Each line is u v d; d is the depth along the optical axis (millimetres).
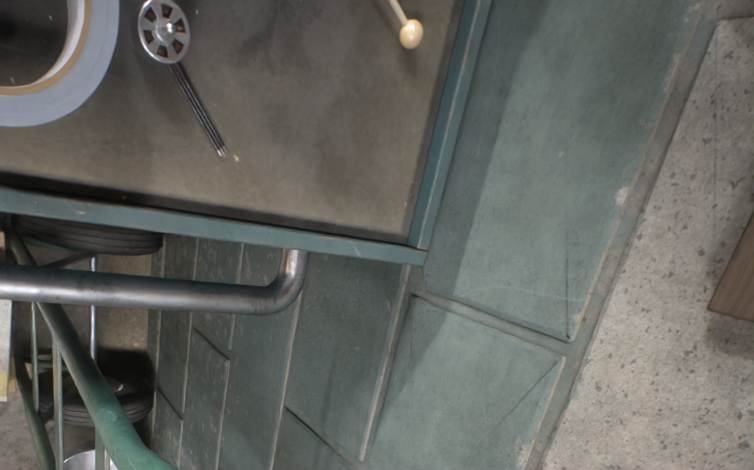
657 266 357
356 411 650
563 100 402
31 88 261
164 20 291
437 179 422
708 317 335
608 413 392
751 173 311
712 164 327
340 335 665
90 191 331
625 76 365
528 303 441
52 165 316
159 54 302
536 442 451
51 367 1228
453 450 523
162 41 297
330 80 365
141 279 432
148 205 349
